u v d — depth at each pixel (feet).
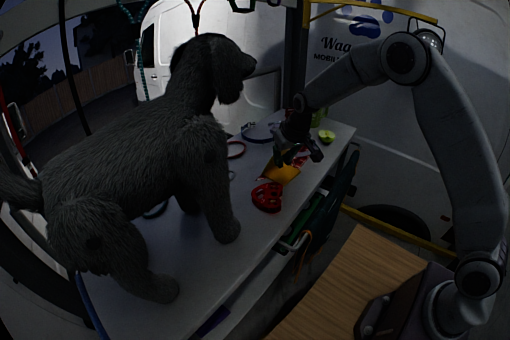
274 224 1.715
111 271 0.583
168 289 1.004
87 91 20.500
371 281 1.485
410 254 1.664
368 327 1.021
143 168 0.763
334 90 0.979
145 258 0.812
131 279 0.699
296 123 1.395
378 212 4.788
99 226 0.527
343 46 3.284
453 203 0.550
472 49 1.836
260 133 2.988
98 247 0.518
